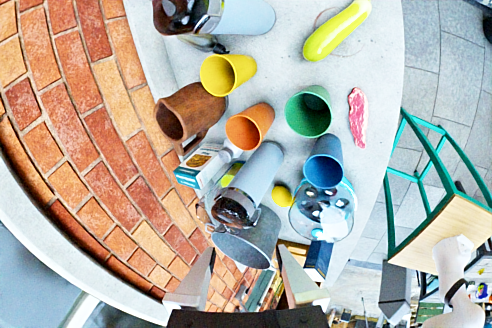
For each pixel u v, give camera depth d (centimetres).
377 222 157.1
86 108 28.6
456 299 22.9
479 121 49.5
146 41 34.3
